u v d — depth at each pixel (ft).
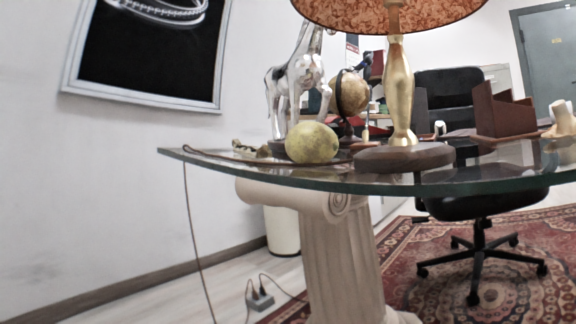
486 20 11.708
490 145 4.679
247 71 4.998
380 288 1.909
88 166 1.646
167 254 2.178
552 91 9.956
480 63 11.247
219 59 4.270
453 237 4.065
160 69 3.099
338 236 1.848
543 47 10.575
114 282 1.323
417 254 3.974
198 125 3.598
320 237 1.828
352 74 2.801
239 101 4.627
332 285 1.640
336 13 1.773
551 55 10.374
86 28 1.949
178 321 1.350
